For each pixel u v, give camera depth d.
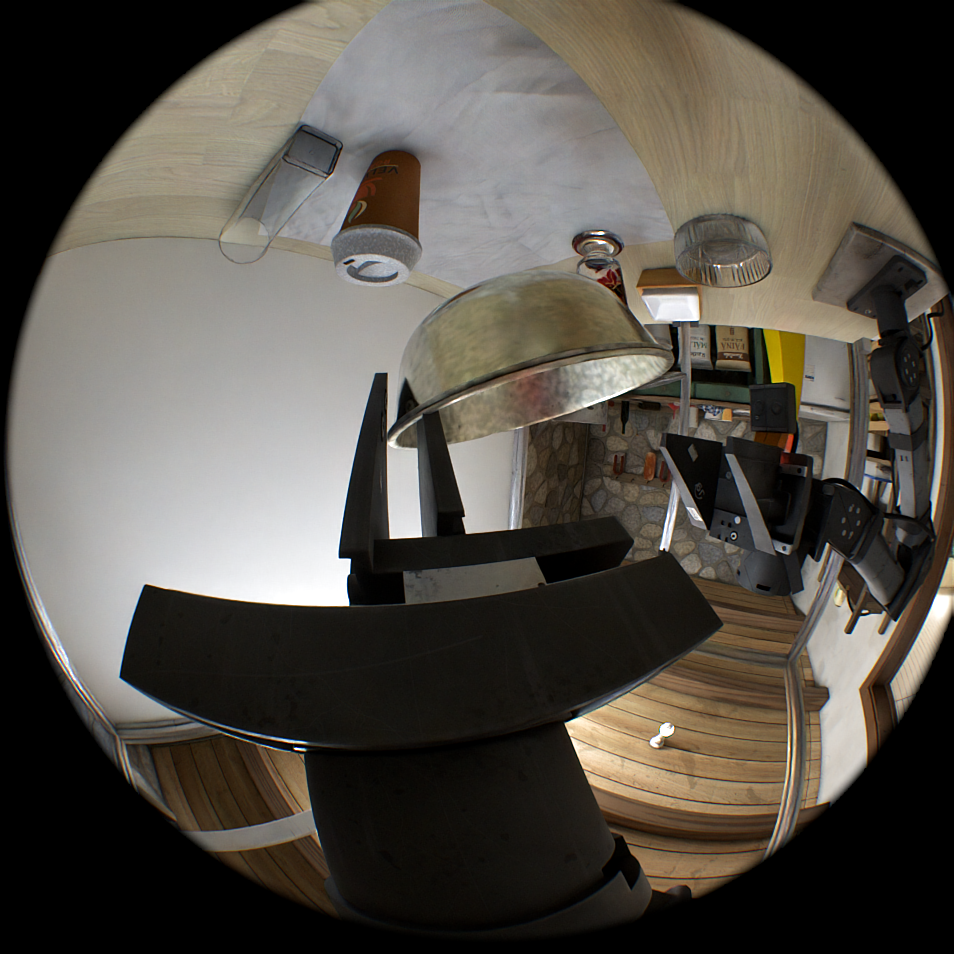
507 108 0.119
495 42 0.052
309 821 0.123
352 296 0.406
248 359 0.302
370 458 0.058
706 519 0.201
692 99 0.062
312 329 0.368
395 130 0.136
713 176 0.134
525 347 0.070
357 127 0.123
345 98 0.087
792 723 0.187
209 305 0.238
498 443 0.761
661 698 1.102
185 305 0.209
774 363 1.050
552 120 0.127
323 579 0.425
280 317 0.325
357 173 0.184
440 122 0.133
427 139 0.153
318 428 0.403
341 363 0.416
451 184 0.219
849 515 0.137
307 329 0.362
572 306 0.075
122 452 0.167
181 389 0.232
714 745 0.674
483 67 0.076
